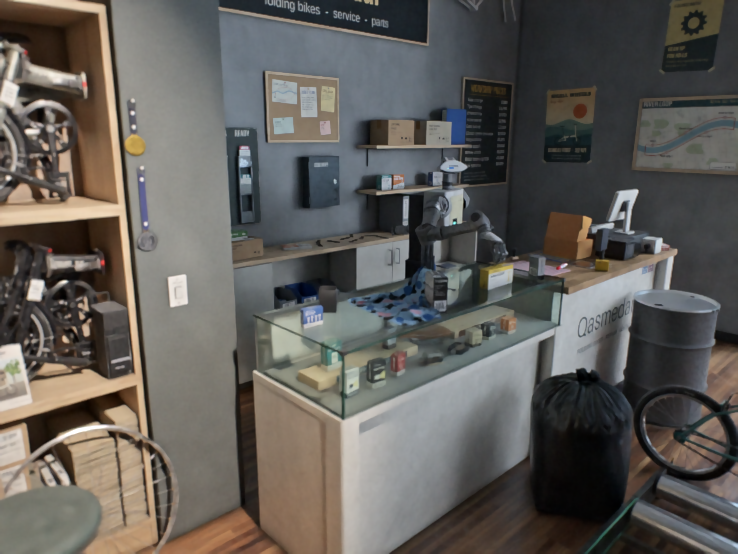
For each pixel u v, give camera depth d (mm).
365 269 4344
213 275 2302
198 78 2109
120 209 2029
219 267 2314
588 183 5464
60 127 2019
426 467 2401
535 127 5777
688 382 3304
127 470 2252
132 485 2283
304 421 2067
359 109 4460
